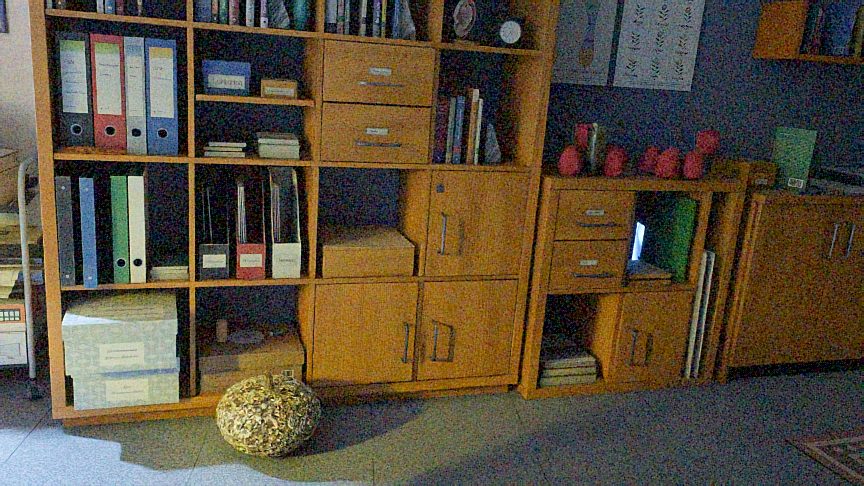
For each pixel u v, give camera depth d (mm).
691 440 2444
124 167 2395
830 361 3106
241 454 2156
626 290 2658
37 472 2002
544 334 2953
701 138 2717
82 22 2254
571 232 2524
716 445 2425
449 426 2408
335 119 2217
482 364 2598
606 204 2537
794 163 2831
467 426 2417
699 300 2755
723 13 2924
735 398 2789
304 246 2442
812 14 2829
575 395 2704
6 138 2538
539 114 2413
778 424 2608
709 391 2831
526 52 2350
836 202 2787
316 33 2138
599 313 2790
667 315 2741
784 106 3129
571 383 2711
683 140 3020
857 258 2920
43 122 1979
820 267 2874
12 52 2479
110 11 1969
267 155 2222
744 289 2796
